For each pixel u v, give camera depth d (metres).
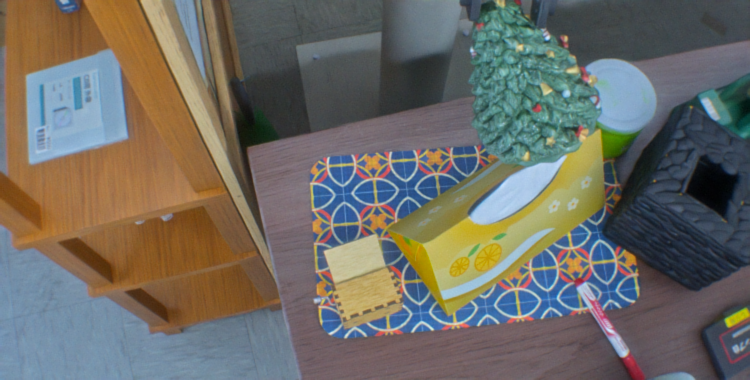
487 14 0.532
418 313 0.753
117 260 1.173
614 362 0.740
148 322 1.456
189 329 1.627
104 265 1.133
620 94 0.771
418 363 0.736
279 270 0.769
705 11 2.020
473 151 0.824
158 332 1.520
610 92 0.772
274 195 0.801
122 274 1.165
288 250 0.778
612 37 1.964
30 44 0.986
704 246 0.670
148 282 1.166
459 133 0.836
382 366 0.734
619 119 0.758
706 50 0.895
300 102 1.854
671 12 2.010
